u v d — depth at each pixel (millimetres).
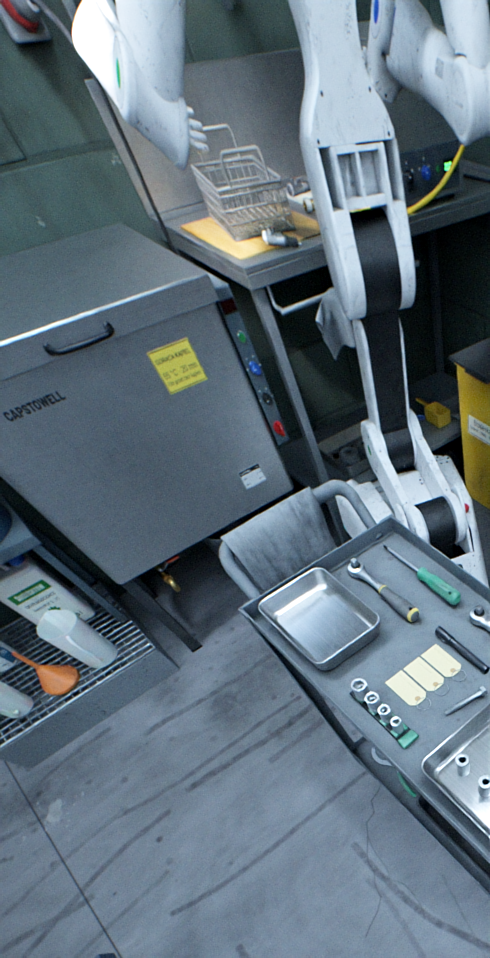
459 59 638
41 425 885
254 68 1007
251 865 1269
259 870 1264
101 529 1092
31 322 800
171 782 1366
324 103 662
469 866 1086
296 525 650
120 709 1468
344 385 1727
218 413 1101
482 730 578
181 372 989
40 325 796
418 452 1277
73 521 1038
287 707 1483
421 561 706
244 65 994
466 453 1748
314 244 993
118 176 993
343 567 698
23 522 1132
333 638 635
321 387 1670
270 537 636
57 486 971
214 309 953
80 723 1394
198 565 1742
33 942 1169
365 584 684
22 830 1293
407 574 694
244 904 1226
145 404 984
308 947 1185
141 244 955
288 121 1106
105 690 1381
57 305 829
